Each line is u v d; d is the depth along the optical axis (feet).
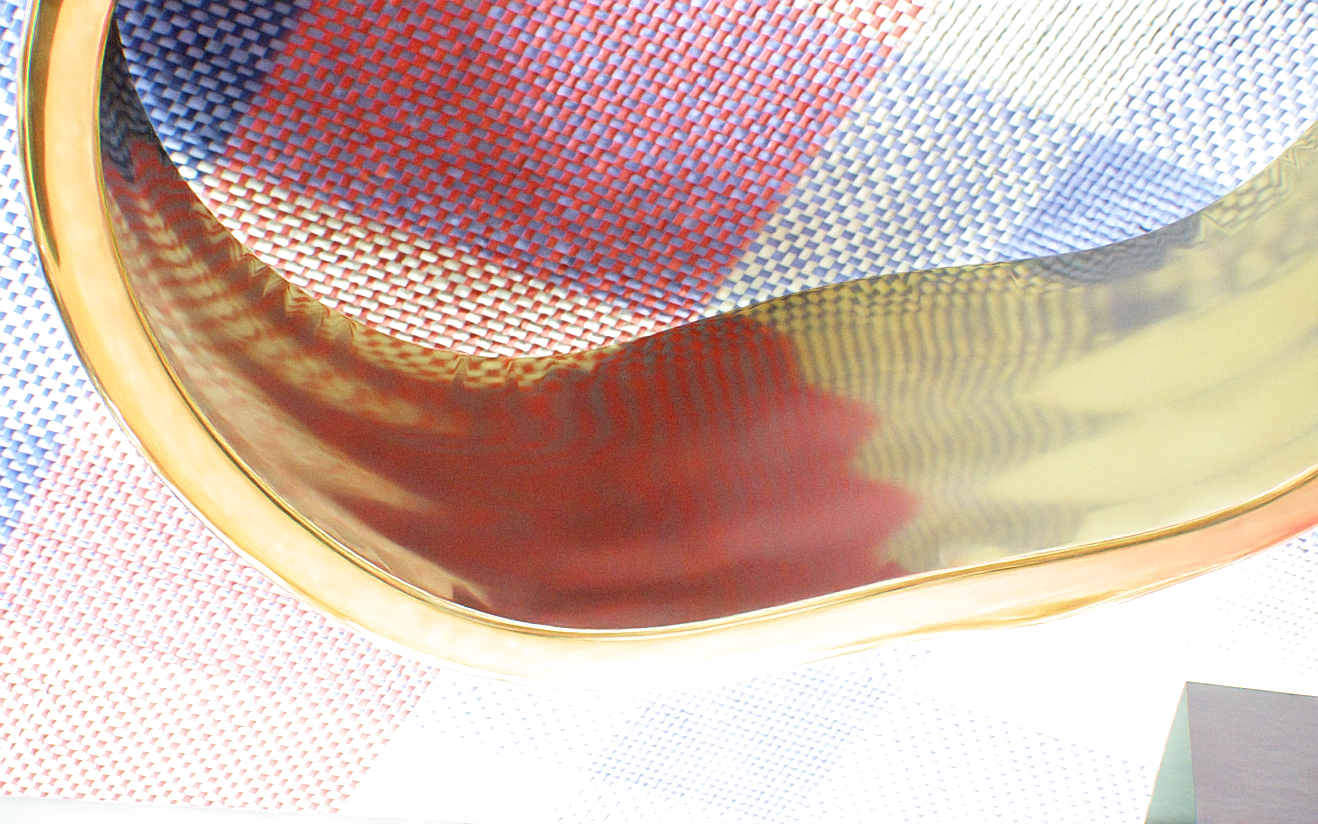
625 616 0.425
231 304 0.442
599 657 0.423
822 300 0.478
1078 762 0.574
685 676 0.426
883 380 0.462
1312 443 0.427
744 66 0.451
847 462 0.449
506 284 0.473
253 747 0.538
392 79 0.443
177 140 0.445
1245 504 0.422
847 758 0.564
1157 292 0.469
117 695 0.523
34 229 0.385
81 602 0.506
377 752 0.544
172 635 0.515
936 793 0.574
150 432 0.401
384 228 0.462
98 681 0.520
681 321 0.484
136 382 0.397
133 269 0.408
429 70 0.443
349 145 0.450
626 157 0.459
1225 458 0.434
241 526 0.409
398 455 0.449
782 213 0.472
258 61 0.437
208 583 0.508
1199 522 0.422
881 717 0.558
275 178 0.452
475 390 0.469
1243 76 0.467
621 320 0.482
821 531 0.435
